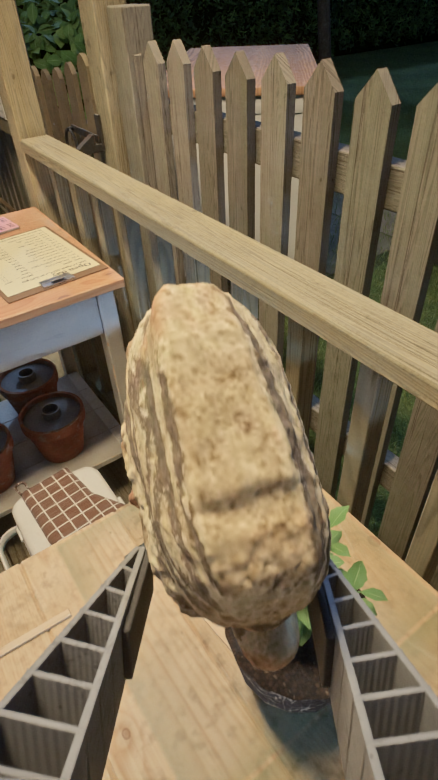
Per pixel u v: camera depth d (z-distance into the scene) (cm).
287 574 9.6
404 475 108.1
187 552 10.0
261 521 9.4
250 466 9.4
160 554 12.4
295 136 100.0
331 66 84.7
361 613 12.2
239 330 10.3
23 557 137.5
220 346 10.0
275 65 92.6
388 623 48.8
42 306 99.2
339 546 35.0
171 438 9.9
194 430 9.3
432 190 76.8
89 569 54.5
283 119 96.3
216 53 247.7
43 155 119.2
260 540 9.3
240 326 10.3
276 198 106.9
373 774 8.2
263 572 9.4
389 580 52.2
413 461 104.1
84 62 144.0
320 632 12.2
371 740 8.8
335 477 132.9
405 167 79.0
